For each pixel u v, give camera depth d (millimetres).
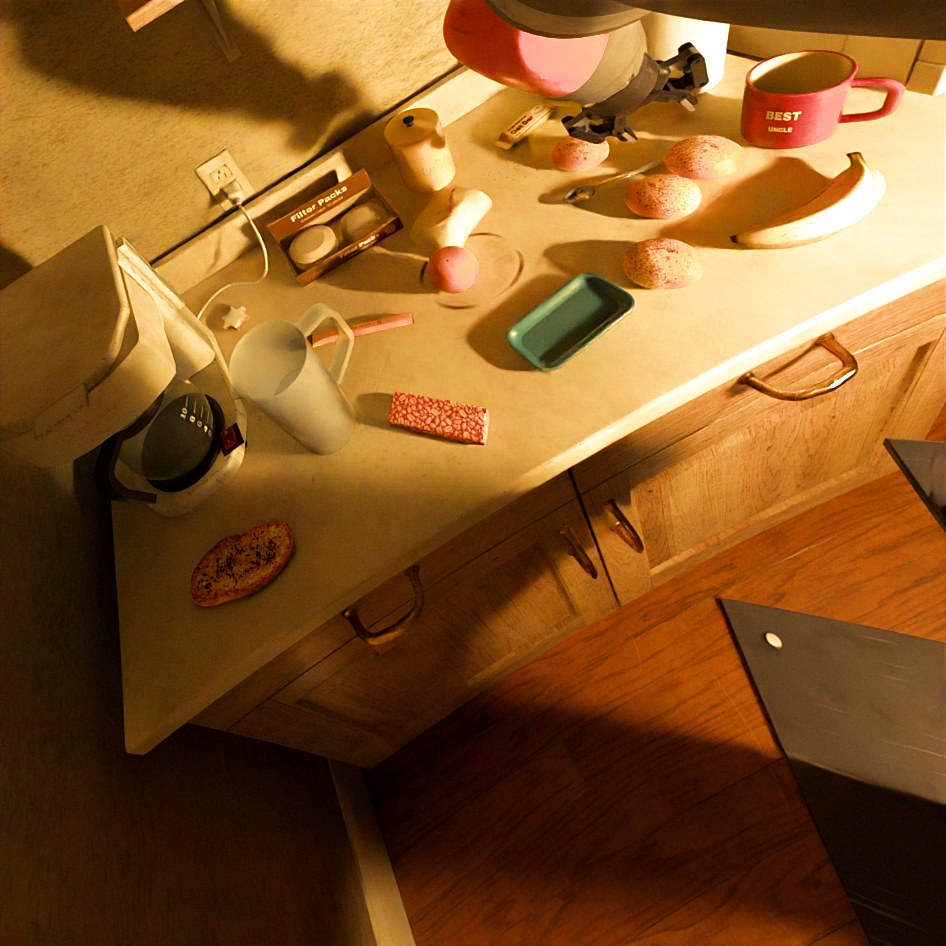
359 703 953
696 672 1155
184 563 747
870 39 811
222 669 654
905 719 1053
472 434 680
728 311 672
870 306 649
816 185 730
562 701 1195
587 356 699
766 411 821
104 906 623
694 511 981
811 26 167
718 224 743
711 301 686
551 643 1146
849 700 1077
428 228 884
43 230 962
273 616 663
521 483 644
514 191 912
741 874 1030
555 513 800
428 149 922
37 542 764
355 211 1009
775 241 679
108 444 695
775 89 797
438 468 685
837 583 1164
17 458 815
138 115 905
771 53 927
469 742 1213
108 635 793
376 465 718
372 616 781
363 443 743
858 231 680
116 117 895
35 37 795
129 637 720
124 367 612
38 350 656
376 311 871
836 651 1110
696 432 793
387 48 991
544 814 1128
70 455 641
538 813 1131
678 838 1065
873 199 670
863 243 670
